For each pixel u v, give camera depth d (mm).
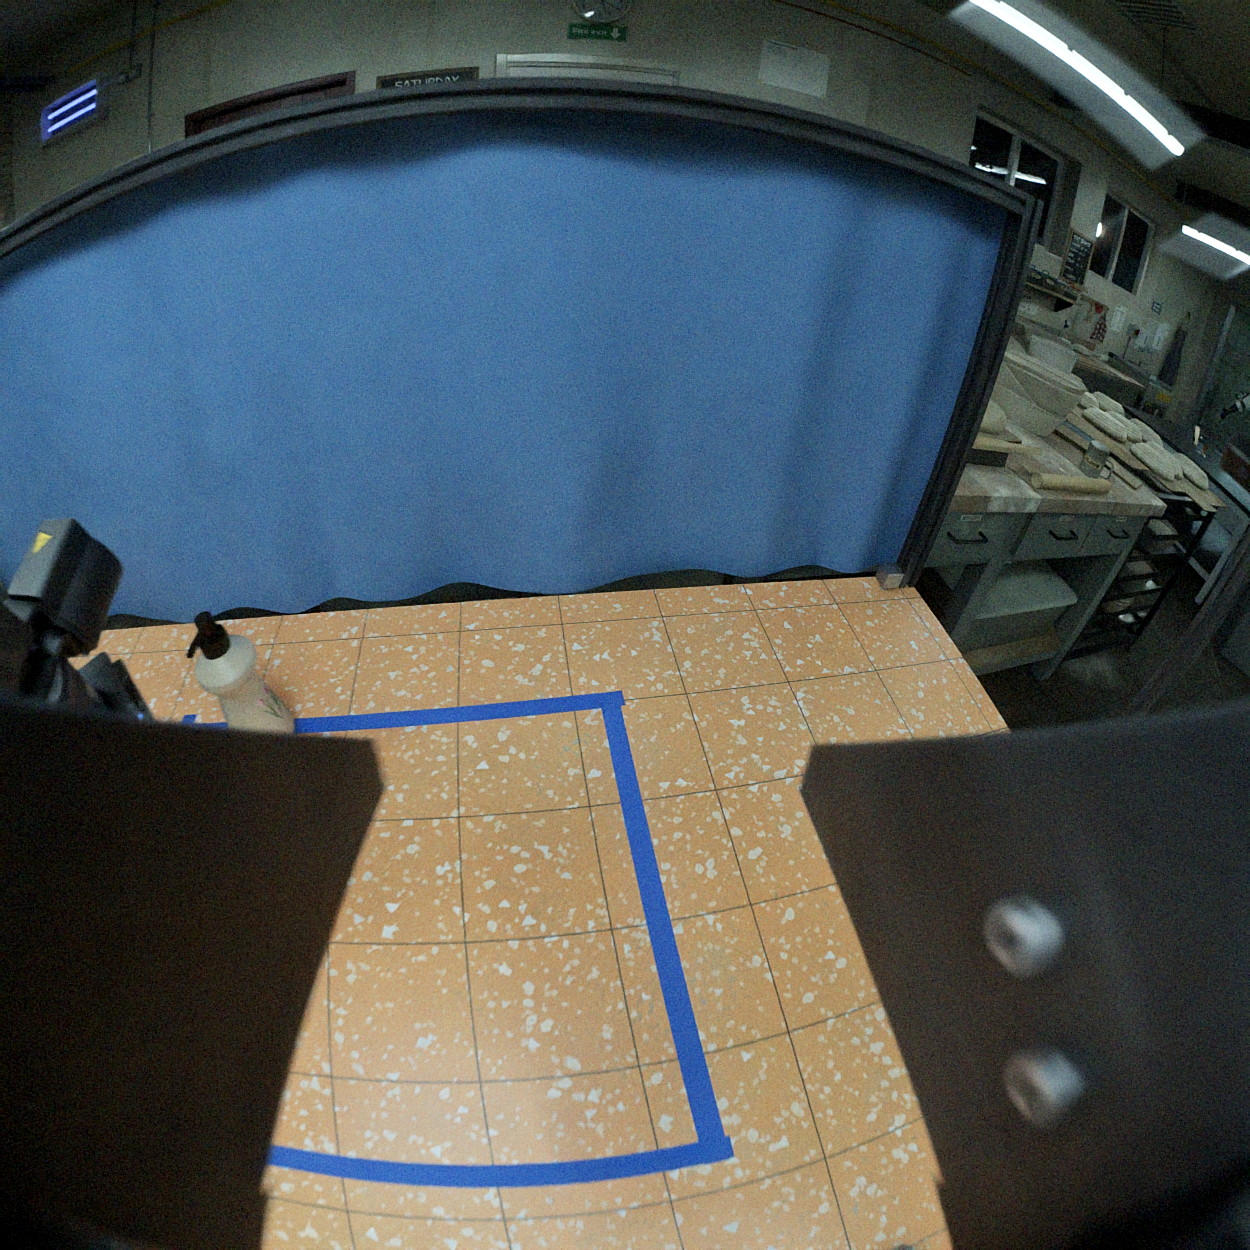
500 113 360
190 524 566
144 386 440
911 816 63
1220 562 2273
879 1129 301
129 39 904
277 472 556
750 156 427
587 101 340
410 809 499
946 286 535
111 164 1457
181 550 574
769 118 370
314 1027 332
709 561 784
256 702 473
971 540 1186
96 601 247
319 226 395
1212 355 3635
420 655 640
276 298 436
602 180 430
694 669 660
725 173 441
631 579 1098
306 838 64
